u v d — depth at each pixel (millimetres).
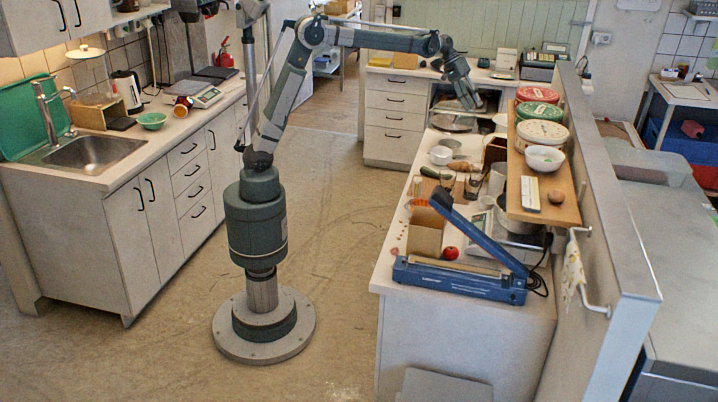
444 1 4085
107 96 2746
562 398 1412
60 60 2690
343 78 6063
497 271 1677
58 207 2431
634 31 3880
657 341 1177
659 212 1668
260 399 2390
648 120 4158
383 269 1814
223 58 4119
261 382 2473
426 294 1707
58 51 2669
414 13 4190
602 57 4023
